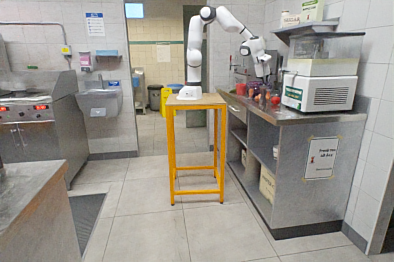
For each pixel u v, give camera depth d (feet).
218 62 8.743
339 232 5.284
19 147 6.295
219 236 5.225
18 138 6.220
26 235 1.860
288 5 6.928
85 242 5.110
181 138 11.384
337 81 4.342
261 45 5.167
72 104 7.515
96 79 8.238
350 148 4.635
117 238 5.210
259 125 5.932
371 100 4.371
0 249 1.552
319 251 4.787
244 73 7.556
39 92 7.549
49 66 7.877
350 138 4.561
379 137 4.251
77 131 7.806
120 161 9.007
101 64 8.117
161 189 7.090
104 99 7.361
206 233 5.319
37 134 6.267
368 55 4.380
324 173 4.706
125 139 9.067
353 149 4.654
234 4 8.223
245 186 6.432
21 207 1.840
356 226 4.887
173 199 6.240
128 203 6.441
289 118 4.229
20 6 7.246
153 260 4.637
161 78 17.555
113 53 7.660
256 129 5.953
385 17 4.016
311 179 4.700
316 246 4.913
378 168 4.308
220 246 4.952
